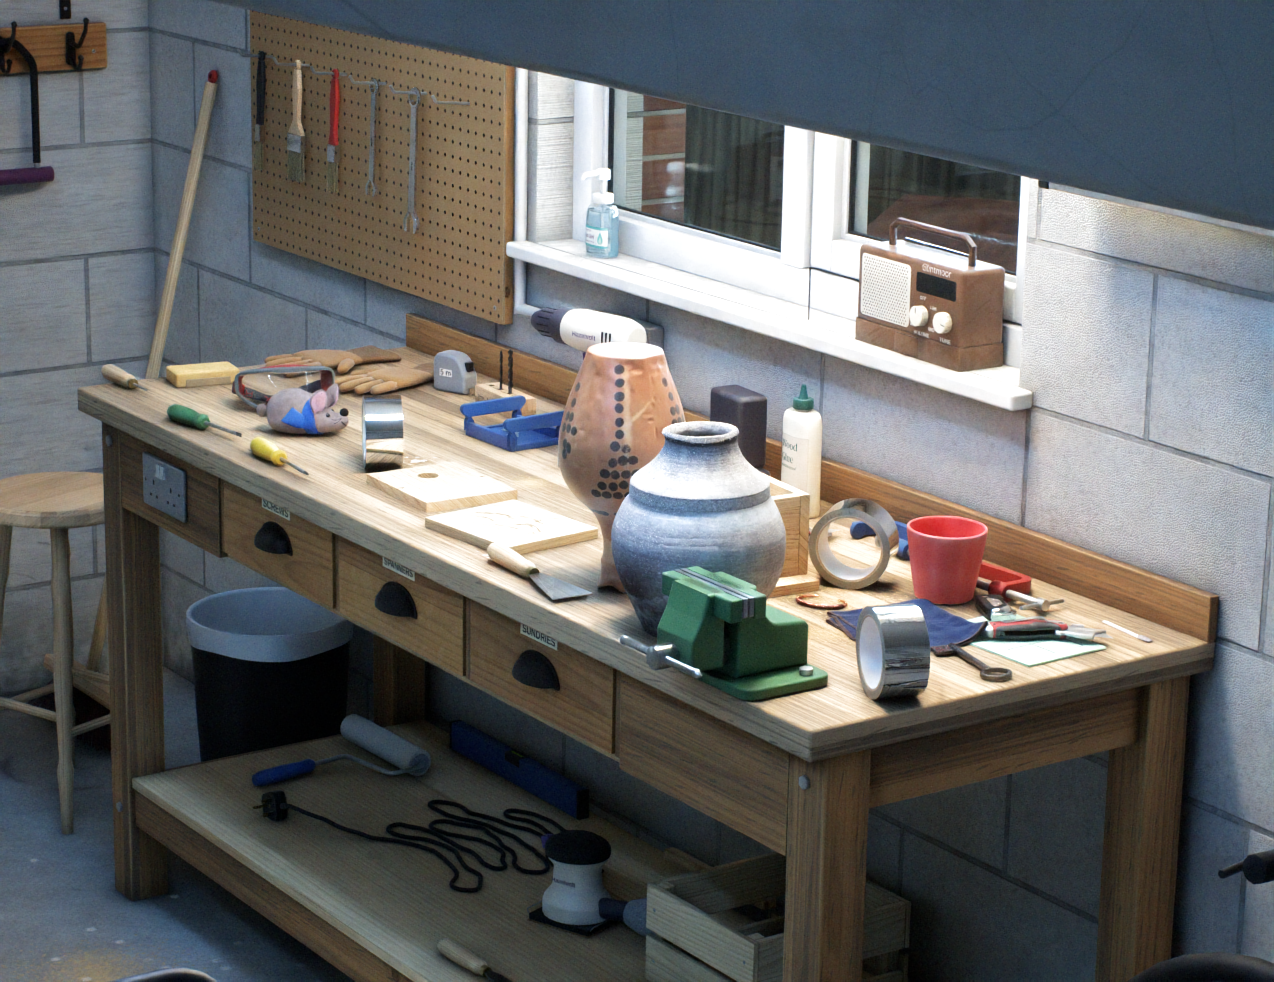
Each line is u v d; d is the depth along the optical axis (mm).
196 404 4998
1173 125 323
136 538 5133
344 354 5276
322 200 5623
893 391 4354
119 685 5208
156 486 4958
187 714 6233
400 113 5347
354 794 5175
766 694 3623
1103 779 4097
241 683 5541
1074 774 4144
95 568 6379
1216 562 3864
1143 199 329
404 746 5274
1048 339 4068
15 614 6298
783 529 3836
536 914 4664
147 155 6233
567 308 4628
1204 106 319
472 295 5230
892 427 4367
